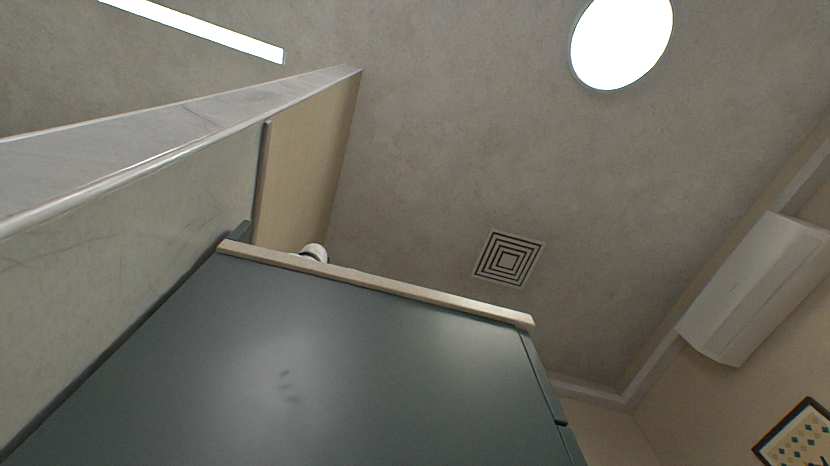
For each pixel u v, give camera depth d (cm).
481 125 230.5
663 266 272.6
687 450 252.0
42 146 35.5
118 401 35.1
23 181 30.2
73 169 33.6
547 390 52.4
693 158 240.2
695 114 229.3
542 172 243.1
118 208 35.3
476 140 234.3
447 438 40.9
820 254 202.5
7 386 29.4
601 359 309.1
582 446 256.9
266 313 49.2
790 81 222.8
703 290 242.5
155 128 47.1
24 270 27.7
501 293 282.7
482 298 284.6
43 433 31.7
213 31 205.8
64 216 29.6
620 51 210.9
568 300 285.2
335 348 47.3
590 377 317.3
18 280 27.5
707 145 236.9
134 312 43.0
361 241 264.0
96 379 36.3
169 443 33.2
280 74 218.7
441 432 41.3
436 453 39.1
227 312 47.6
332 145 168.9
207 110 59.8
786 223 210.7
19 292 27.8
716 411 240.8
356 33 209.9
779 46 215.4
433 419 42.4
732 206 253.7
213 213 56.4
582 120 229.8
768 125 232.5
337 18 207.1
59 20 209.5
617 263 271.6
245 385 39.6
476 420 44.1
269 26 208.9
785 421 206.5
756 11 208.4
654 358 279.3
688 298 276.2
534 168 242.0
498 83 220.7
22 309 28.5
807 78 222.3
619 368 312.9
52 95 224.9
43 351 31.7
